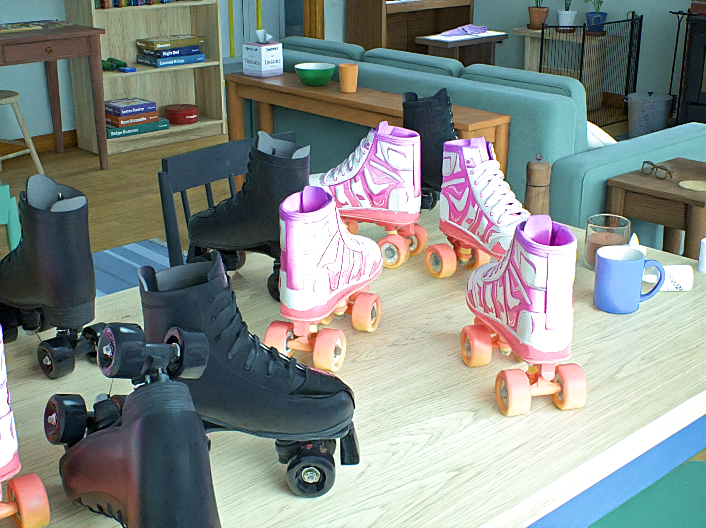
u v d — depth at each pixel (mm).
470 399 1418
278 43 4045
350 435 1194
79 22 5645
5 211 1992
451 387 1452
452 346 1582
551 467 1250
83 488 1087
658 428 1368
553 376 1348
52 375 1464
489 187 1731
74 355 1490
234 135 4165
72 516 1154
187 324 1120
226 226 1764
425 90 3625
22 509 1094
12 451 1071
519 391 1340
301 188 1701
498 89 3452
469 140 1821
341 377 1482
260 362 1154
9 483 1116
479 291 1465
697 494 1725
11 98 5086
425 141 2100
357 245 1580
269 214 1715
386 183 1875
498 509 1166
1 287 1536
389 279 1855
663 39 6658
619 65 6325
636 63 6453
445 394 1432
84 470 1087
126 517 1022
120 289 3843
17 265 1490
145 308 1131
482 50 7111
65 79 5876
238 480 1224
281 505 1174
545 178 1987
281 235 1442
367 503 1178
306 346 1502
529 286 1307
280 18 8514
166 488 978
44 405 1403
